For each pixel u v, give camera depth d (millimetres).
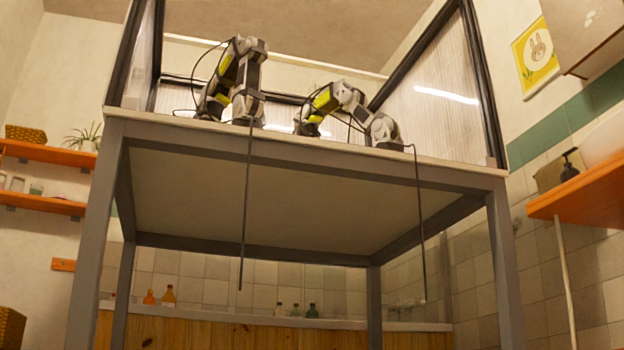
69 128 2853
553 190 1225
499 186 1342
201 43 2028
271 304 2832
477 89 1509
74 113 2904
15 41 2658
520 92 2121
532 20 2085
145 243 1839
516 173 2093
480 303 2182
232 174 1358
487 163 1352
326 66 2175
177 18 3253
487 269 2180
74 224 2634
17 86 2835
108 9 3141
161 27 1872
